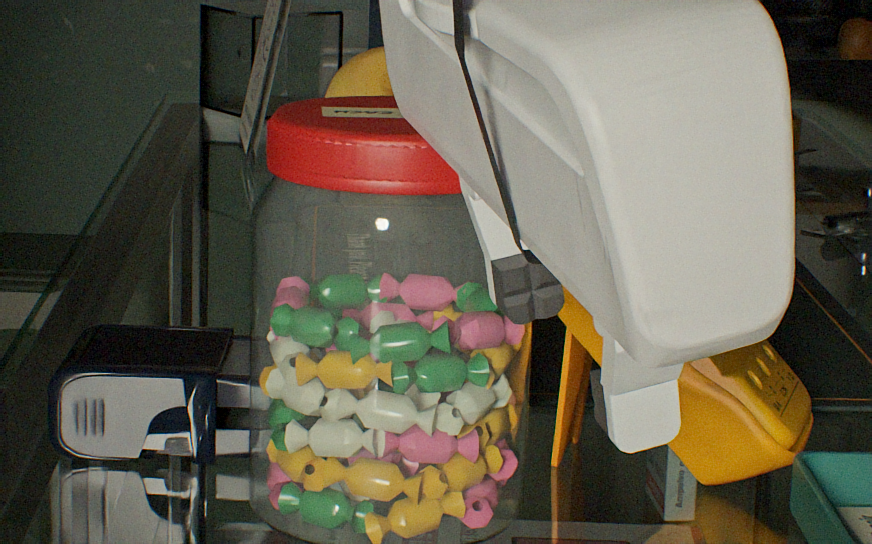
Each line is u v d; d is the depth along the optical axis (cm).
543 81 46.6
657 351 47.3
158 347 81.9
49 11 320.5
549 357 94.7
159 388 78.9
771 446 76.5
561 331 99.2
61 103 323.7
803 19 283.8
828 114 270.9
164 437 79.4
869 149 272.1
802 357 96.1
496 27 48.5
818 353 96.9
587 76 45.5
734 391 76.9
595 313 49.9
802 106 270.6
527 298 61.2
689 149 45.9
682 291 46.7
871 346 98.4
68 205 327.3
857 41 273.5
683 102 45.7
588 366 83.3
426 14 52.8
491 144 54.9
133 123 324.7
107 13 320.8
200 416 79.1
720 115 46.0
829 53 286.6
